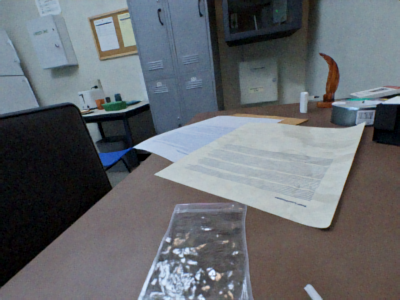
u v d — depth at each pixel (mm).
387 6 750
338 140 439
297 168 351
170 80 1704
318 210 245
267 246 209
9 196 373
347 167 314
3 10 2264
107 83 2329
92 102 2094
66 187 475
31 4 2171
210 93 1674
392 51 735
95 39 2155
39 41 2153
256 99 1953
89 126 2608
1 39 2183
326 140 450
